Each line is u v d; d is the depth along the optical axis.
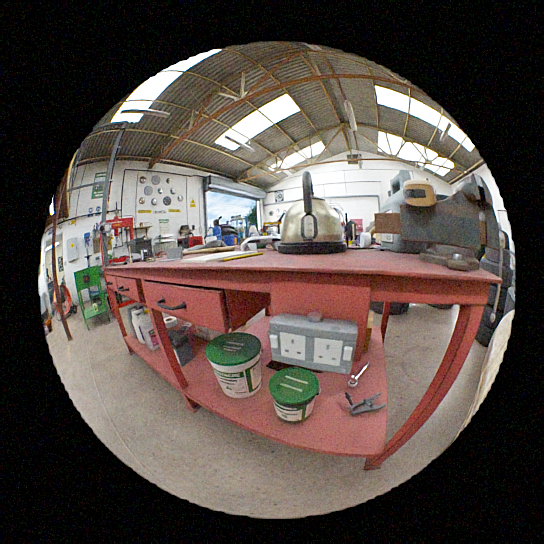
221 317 0.405
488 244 0.151
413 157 4.973
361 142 5.975
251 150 5.190
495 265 0.597
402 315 1.783
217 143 4.668
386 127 3.886
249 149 5.088
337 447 0.428
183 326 1.458
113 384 0.787
